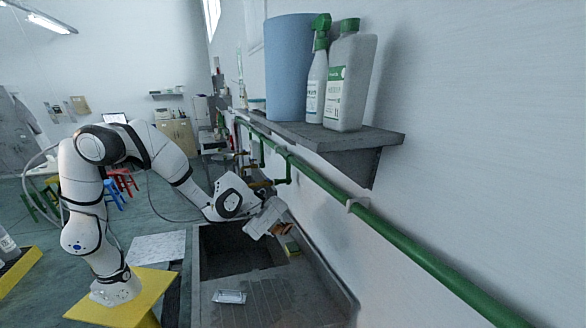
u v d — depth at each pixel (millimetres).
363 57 461
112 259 872
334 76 518
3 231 2442
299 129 616
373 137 497
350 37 448
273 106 755
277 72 690
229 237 1648
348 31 477
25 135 5163
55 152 5861
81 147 594
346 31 477
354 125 537
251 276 1109
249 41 1610
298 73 675
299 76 680
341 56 481
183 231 3160
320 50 596
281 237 1378
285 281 1071
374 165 623
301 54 649
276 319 901
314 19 589
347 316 875
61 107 5348
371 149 594
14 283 2396
